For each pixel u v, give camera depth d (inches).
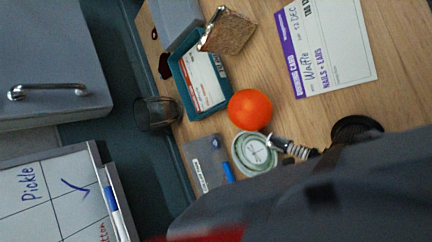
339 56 9.06
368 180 2.24
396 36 7.73
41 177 12.13
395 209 2.17
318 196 2.42
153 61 20.40
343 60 8.99
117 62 18.89
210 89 14.92
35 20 12.47
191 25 14.01
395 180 2.27
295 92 10.82
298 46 10.21
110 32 19.26
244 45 12.54
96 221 13.38
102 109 14.26
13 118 10.61
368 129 8.20
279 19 10.60
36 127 13.11
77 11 14.56
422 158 2.76
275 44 11.12
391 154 3.19
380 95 8.41
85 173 13.77
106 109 14.55
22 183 11.50
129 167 16.59
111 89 17.55
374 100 8.58
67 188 12.83
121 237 12.87
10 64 10.95
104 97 14.01
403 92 7.91
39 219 11.54
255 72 12.39
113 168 13.00
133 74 19.66
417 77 7.57
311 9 9.45
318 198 2.42
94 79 13.90
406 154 3.00
